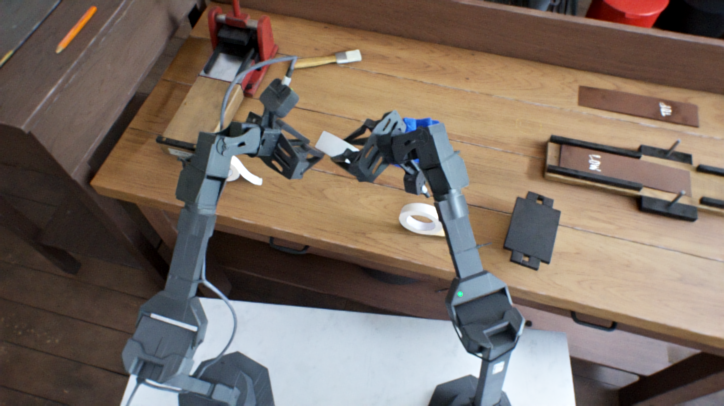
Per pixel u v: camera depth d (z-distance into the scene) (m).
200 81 1.313
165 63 2.617
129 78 1.289
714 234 1.138
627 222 1.153
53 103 1.066
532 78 1.390
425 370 1.165
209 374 1.078
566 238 1.130
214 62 1.349
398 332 1.211
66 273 2.000
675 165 1.215
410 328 1.216
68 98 1.104
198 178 0.738
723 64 1.284
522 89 1.368
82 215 1.794
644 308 1.046
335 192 1.189
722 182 1.190
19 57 1.105
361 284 1.770
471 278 0.804
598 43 1.323
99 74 1.180
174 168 1.222
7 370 1.805
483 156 1.248
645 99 1.342
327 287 1.763
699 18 2.593
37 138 1.047
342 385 1.146
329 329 1.213
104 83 1.203
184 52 1.433
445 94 1.356
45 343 1.855
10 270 2.005
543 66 1.414
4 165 2.270
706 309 1.046
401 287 1.765
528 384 1.151
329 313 1.234
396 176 1.215
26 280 1.984
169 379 0.725
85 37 1.141
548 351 1.190
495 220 1.152
